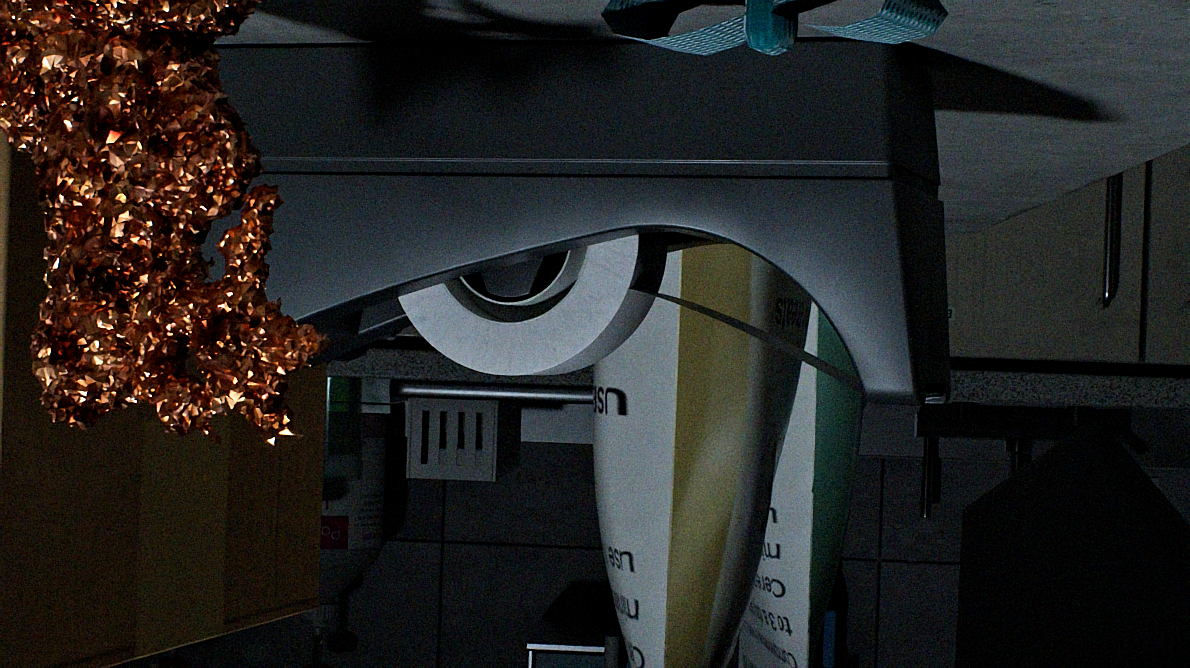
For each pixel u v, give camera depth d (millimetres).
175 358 309
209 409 304
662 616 477
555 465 2747
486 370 403
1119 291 2110
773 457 505
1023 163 589
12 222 447
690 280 480
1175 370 2126
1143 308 2163
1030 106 457
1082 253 2112
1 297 445
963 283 2119
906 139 373
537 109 381
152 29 304
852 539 2723
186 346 312
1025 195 702
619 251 394
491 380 2130
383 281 393
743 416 485
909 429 2696
